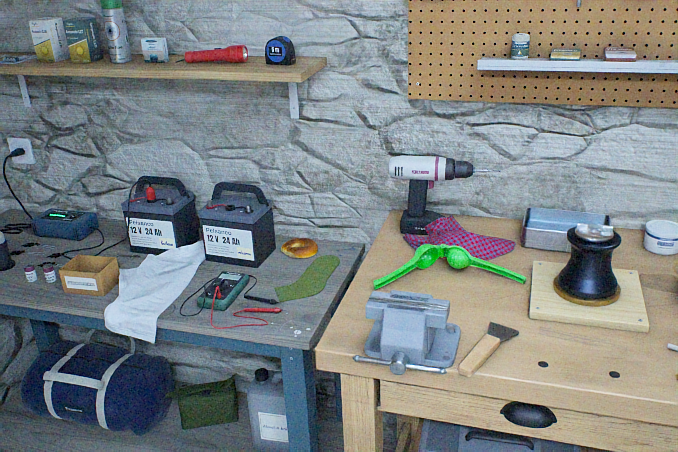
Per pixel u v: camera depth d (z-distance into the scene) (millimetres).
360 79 1714
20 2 1923
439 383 1204
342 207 1891
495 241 1582
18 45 1989
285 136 1849
